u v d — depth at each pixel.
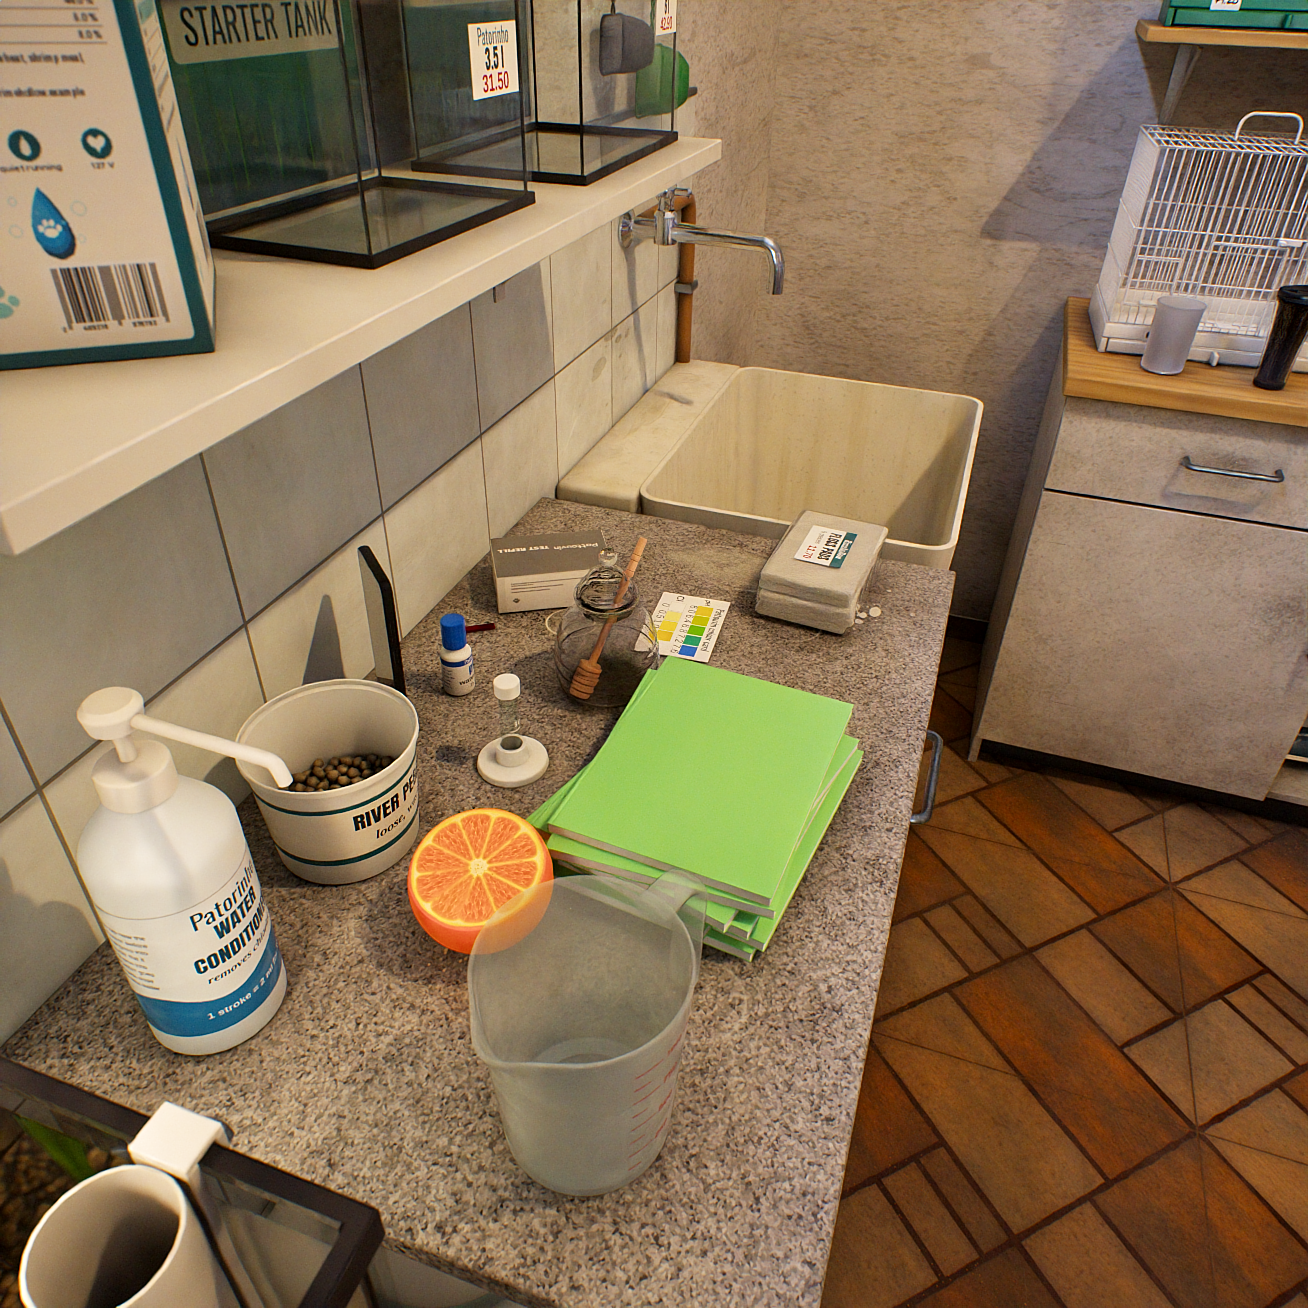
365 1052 0.632
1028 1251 1.344
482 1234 0.544
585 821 0.715
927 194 2.023
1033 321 2.086
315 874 0.734
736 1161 0.579
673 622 1.038
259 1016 0.633
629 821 0.716
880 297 2.162
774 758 0.775
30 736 0.608
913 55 1.902
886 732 0.903
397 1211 0.553
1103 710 1.965
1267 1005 1.670
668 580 1.113
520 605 1.047
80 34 0.366
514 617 1.045
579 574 1.040
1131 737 1.977
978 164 1.964
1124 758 2.009
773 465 1.765
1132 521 1.745
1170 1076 1.560
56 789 0.635
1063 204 1.953
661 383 1.620
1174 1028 1.631
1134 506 1.730
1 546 0.326
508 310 1.091
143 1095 0.605
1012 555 2.143
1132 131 1.852
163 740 0.718
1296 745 2.003
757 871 0.679
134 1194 0.336
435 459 1.006
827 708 0.828
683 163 0.882
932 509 1.708
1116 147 1.874
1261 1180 1.429
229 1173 0.327
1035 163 1.931
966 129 1.939
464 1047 0.636
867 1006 0.667
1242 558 1.717
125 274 0.413
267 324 0.476
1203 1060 1.584
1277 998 1.682
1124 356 1.717
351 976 0.678
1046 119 1.887
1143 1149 1.463
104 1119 0.341
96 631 0.640
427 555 1.031
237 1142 0.583
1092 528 1.775
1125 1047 1.600
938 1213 1.383
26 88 0.369
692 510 1.264
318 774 0.786
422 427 0.970
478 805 0.815
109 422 0.376
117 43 0.371
